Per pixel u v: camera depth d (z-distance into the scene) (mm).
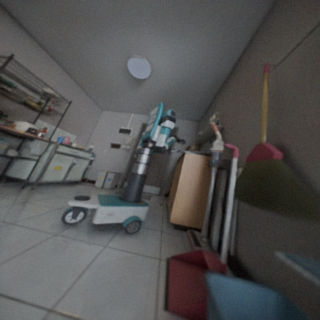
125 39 1270
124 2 988
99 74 1824
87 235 685
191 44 1214
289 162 454
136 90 2049
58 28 1271
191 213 971
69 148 1727
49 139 1523
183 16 1014
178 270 535
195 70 1494
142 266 528
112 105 2685
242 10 924
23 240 565
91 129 2771
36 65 1513
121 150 2651
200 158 1094
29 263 452
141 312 355
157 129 1061
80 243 609
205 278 319
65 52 1544
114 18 1106
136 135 2734
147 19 1073
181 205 992
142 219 866
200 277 517
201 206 981
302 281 332
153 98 2191
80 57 1581
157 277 484
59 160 1623
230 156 913
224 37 1111
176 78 1662
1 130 1294
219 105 1540
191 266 573
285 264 382
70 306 341
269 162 469
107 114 2941
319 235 322
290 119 496
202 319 353
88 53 1504
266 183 447
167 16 1031
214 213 816
